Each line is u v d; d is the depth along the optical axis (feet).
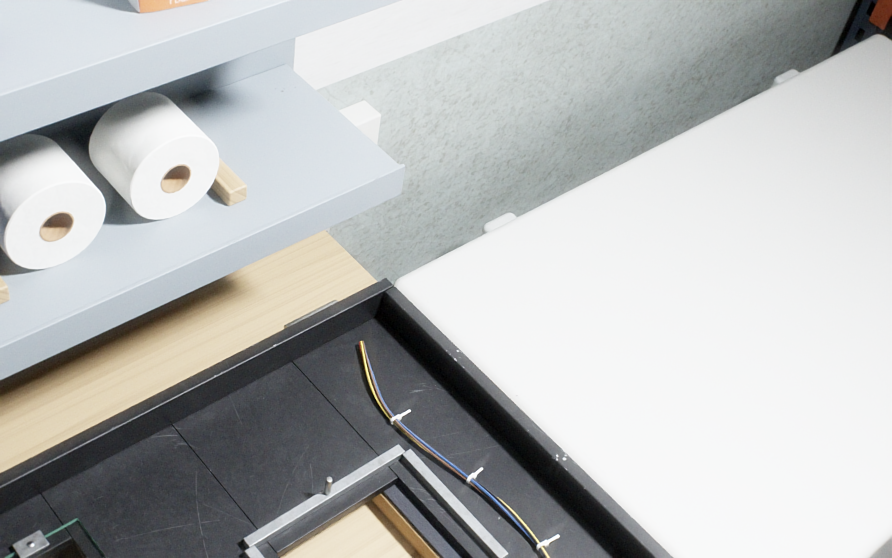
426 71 4.231
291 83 3.576
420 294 4.320
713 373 4.256
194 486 3.333
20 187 2.762
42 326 2.788
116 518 3.229
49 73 2.371
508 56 4.519
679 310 4.451
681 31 5.316
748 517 3.843
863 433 4.160
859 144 5.342
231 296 4.008
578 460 3.920
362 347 3.736
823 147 5.288
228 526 3.260
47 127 3.177
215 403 3.540
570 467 3.415
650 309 4.433
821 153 5.255
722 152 5.159
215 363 3.802
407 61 4.120
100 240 3.022
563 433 3.974
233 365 3.498
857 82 5.688
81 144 3.259
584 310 4.381
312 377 3.659
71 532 3.181
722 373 4.262
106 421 3.299
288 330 3.621
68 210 2.848
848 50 5.882
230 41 2.604
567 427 3.992
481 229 5.236
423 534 3.369
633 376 4.192
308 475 3.411
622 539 3.331
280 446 3.466
